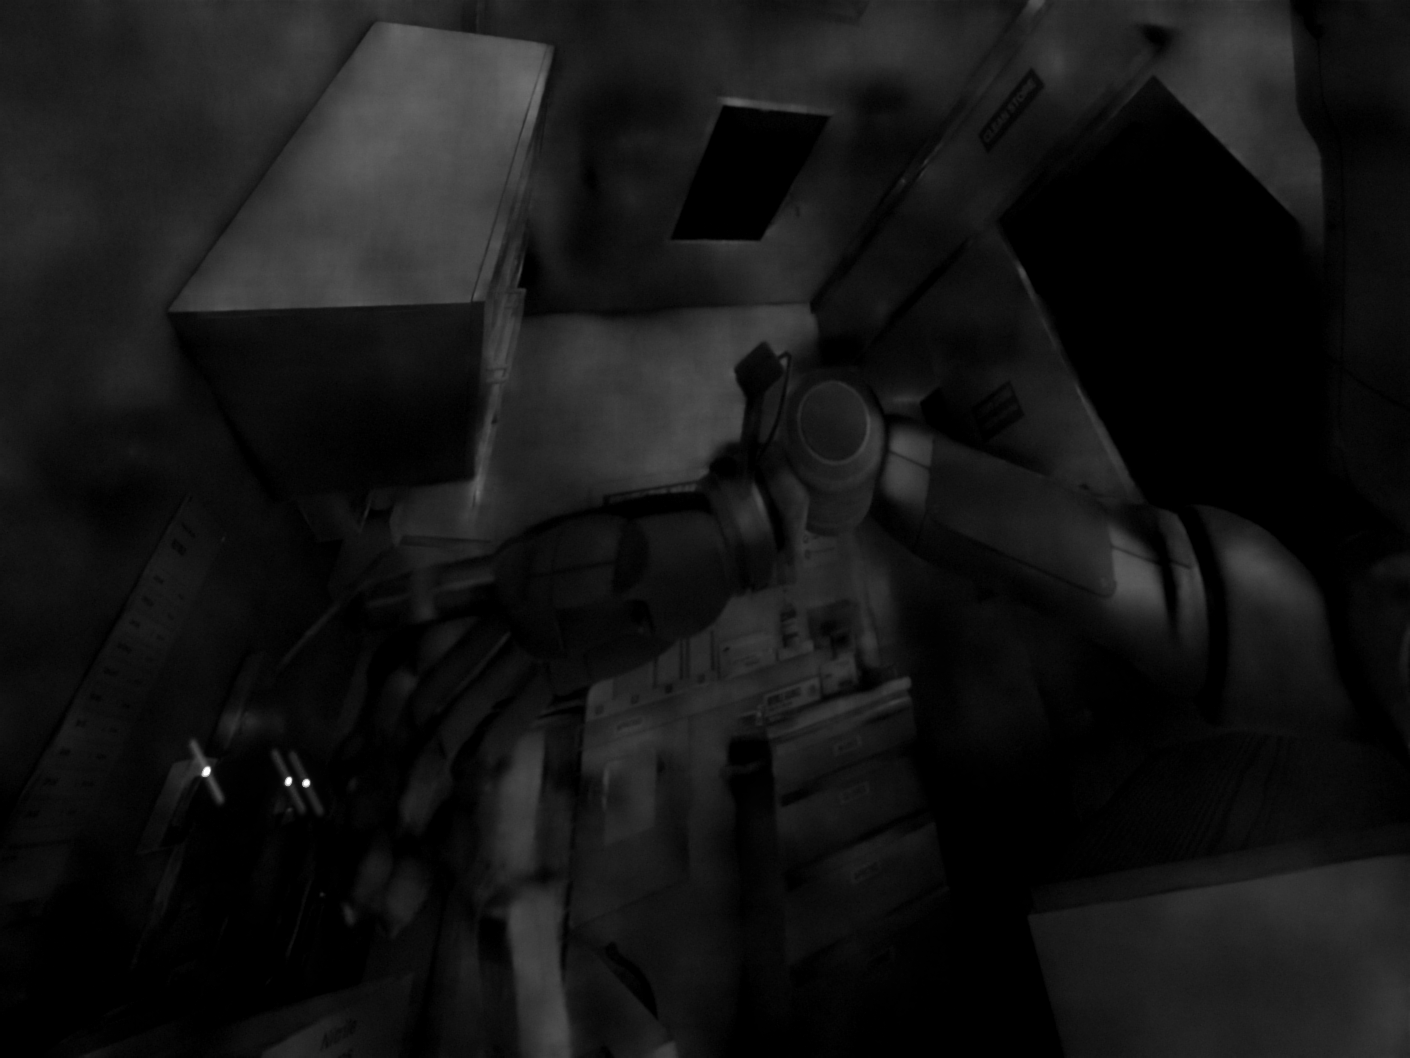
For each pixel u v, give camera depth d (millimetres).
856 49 2345
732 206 2873
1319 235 1354
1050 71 2237
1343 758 913
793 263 3418
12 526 493
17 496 492
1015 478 338
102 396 569
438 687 268
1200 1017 699
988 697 1920
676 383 3139
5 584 498
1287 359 4651
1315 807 789
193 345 685
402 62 1016
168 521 722
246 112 719
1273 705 269
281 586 1159
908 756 1997
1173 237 4462
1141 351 4537
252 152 750
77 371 531
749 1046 1697
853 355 3096
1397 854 680
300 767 1567
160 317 632
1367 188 349
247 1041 416
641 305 3356
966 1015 1637
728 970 1834
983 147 2523
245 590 991
